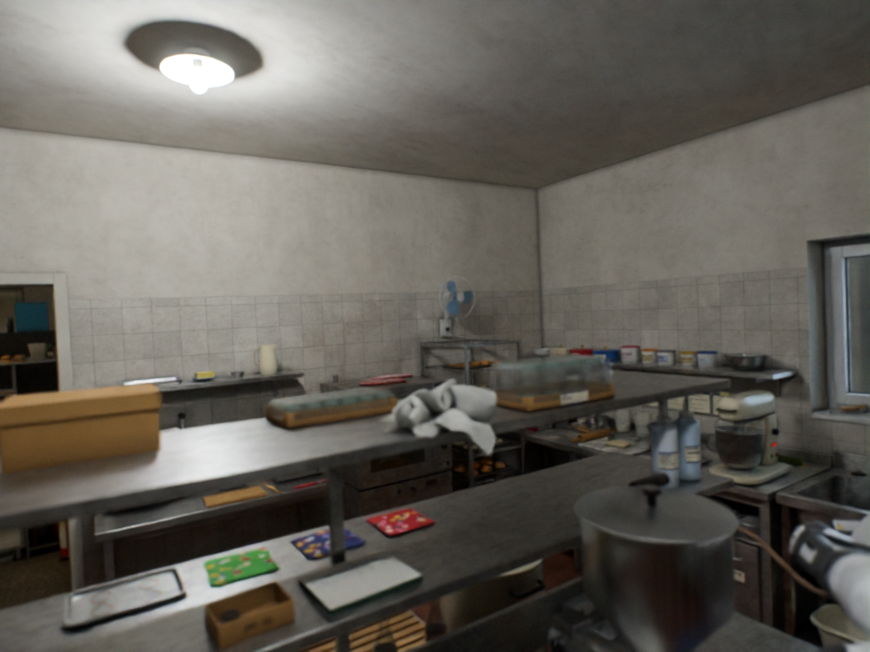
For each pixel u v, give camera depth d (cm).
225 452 99.2
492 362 393.8
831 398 315.4
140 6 180.6
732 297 340.0
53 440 94.4
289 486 306.2
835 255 308.2
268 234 355.0
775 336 319.9
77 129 289.0
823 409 314.2
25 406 92.1
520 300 470.4
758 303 327.0
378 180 397.9
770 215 319.1
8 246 283.0
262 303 352.4
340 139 324.4
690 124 325.8
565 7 192.8
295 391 363.9
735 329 339.5
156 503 287.2
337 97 262.4
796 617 288.5
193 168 330.8
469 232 441.8
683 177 363.8
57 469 92.4
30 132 288.1
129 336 312.1
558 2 189.4
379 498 328.3
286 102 265.7
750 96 285.2
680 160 365.0
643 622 86.9
